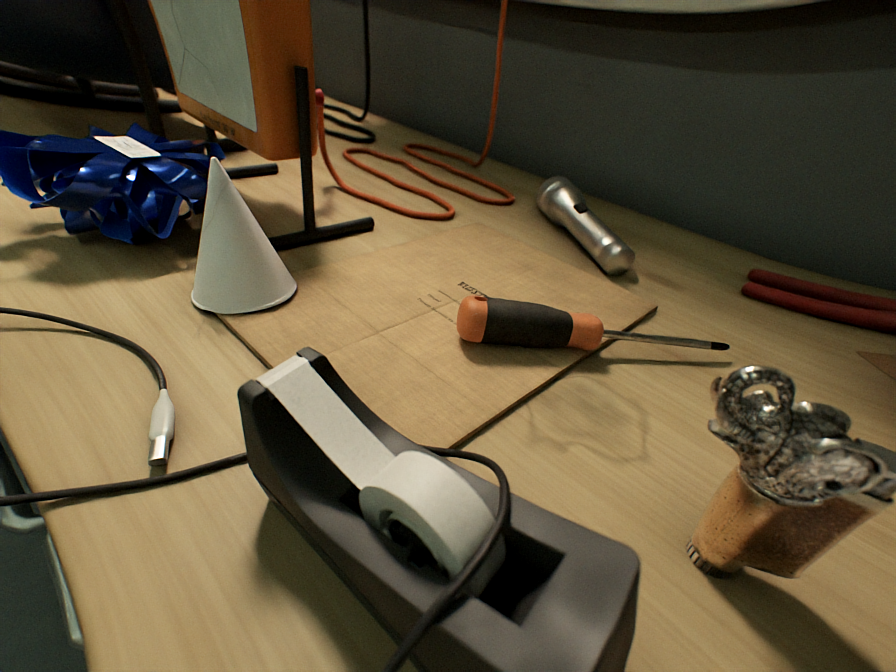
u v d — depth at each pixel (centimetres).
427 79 80.7
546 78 65.9
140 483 21.8
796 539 19.3
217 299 32.6
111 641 17.5
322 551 18.3
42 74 71.2
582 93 63.1
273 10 34.3
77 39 51.6
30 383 26.5
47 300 32.5
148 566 19.3
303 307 34.6
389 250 44.0
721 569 21.3
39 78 71.2
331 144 71.9
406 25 80.1
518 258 45.9
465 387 29.5
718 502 20.3
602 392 31.4
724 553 20.6
